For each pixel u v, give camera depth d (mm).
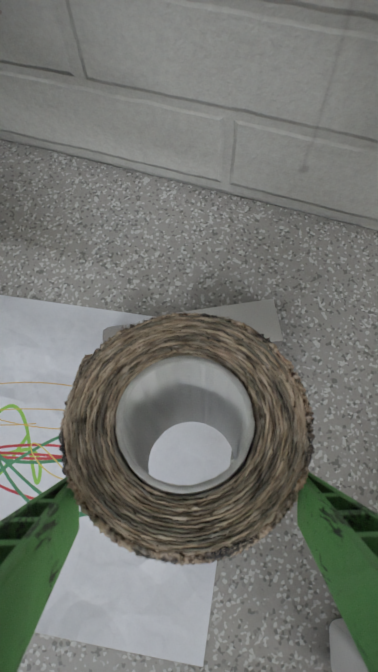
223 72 283
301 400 138
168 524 124
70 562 280
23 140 408
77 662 261
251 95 292
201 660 259
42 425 312
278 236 362
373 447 301
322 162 324
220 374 145
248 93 291
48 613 270
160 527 123
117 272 354
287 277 348
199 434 307
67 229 370
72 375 324
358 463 297
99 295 347
